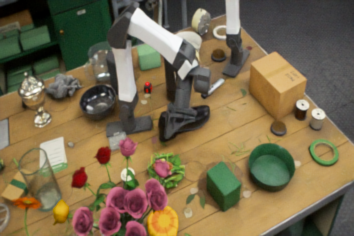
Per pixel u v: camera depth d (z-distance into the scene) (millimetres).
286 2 3892
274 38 3445
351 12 3662
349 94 2842
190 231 1108
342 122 2645
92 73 1697
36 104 1399
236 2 1462
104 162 969
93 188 1246
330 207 1425
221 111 1454
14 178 1267
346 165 1227
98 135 1417
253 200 1164
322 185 1181
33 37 2679
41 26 2936
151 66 1672
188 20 3791
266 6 3865
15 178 1267
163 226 1081
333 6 3766
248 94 1512
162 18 3722
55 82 1594
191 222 1128
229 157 1291
